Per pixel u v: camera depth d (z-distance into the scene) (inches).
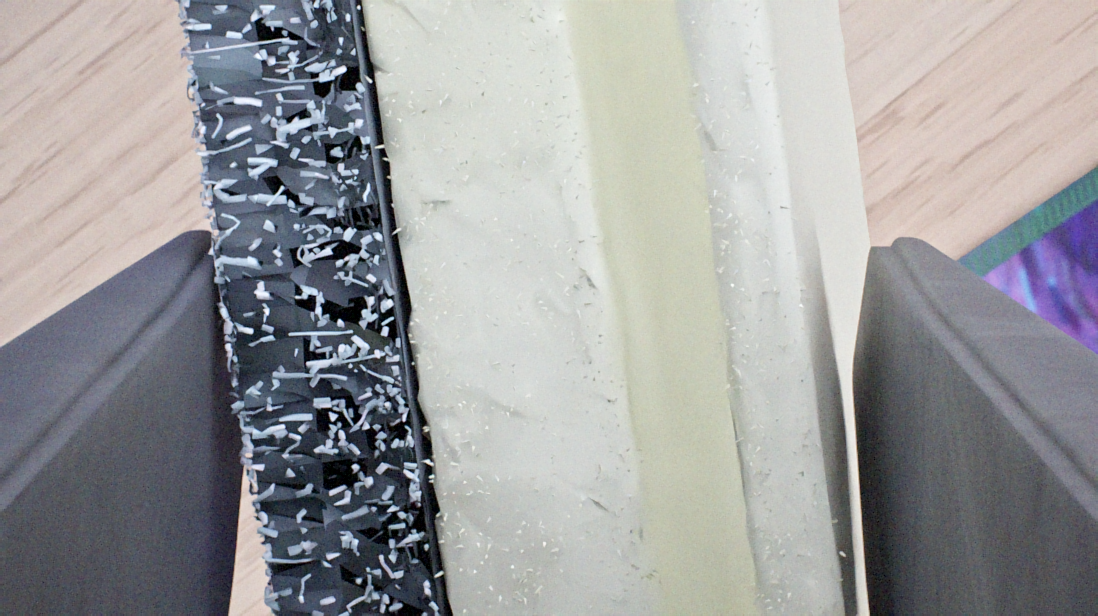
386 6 5.25
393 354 5.25
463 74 5.24
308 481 5.34
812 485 5.24
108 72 18.84
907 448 5.16
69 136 18.81
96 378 4.42
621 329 5.37
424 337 5.30
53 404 4.17
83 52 18.84
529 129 5.24
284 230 5.27
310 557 5.32
